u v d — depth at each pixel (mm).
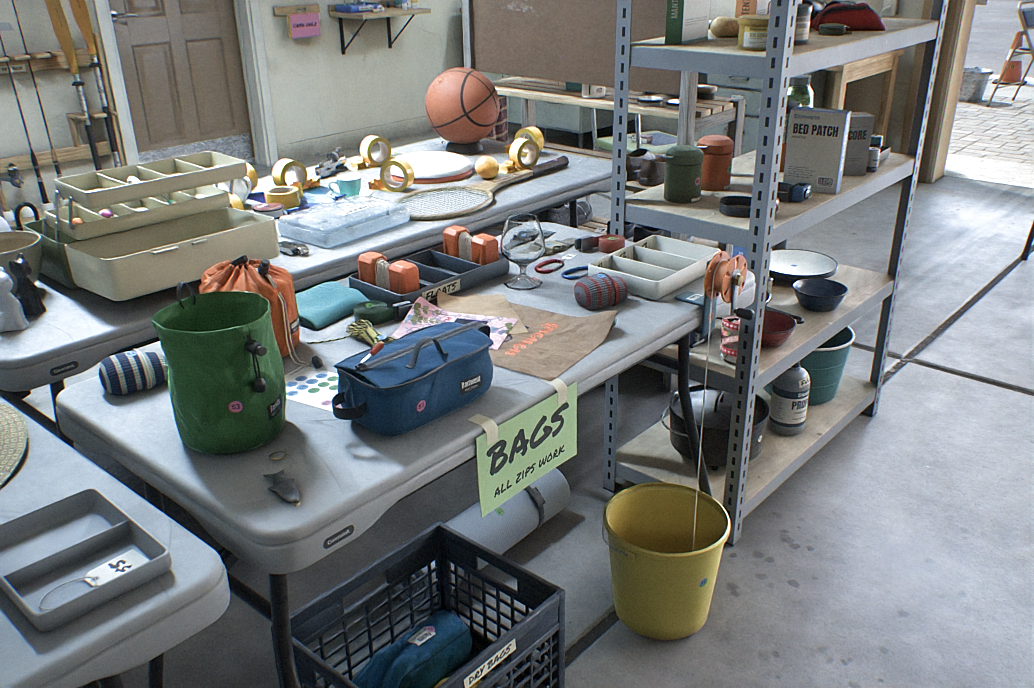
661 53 1964
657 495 2094
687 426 2089
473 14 3084
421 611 2068
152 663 1658
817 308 2449
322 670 1569
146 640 986
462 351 1357
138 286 1726
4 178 4631
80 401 1421
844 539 2296
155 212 1872
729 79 5228
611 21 2738
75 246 1820
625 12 1987
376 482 1205
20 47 4670
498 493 1395
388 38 6385
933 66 2434
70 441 1796
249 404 1240
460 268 1908
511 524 2199
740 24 1906
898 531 2325
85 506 1151
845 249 4328
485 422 1347
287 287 1519
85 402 1417
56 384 1745
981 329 3466
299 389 1449
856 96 5504
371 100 6422
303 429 1334
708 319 1764
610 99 2912
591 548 2270
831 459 2637
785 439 2546
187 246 1780
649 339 1634
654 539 2130
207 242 1809
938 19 2414
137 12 5178
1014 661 1919
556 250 2045
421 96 6760
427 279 1875
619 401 2969
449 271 1932
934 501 2444
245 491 1189
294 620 1681
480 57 3124
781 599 2094
